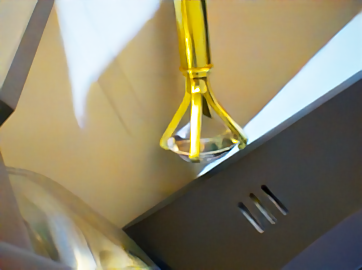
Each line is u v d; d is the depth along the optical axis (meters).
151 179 0.290
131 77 0.277
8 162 0.264
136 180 0.287
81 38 0.265
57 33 0.261
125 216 0.289
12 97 0.073
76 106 0.270
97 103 0.273
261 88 0.303
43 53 0.260
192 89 0.275
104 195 0.283
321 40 0.311
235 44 0.293
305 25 0.306
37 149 0.267
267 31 0.299
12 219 0.057
